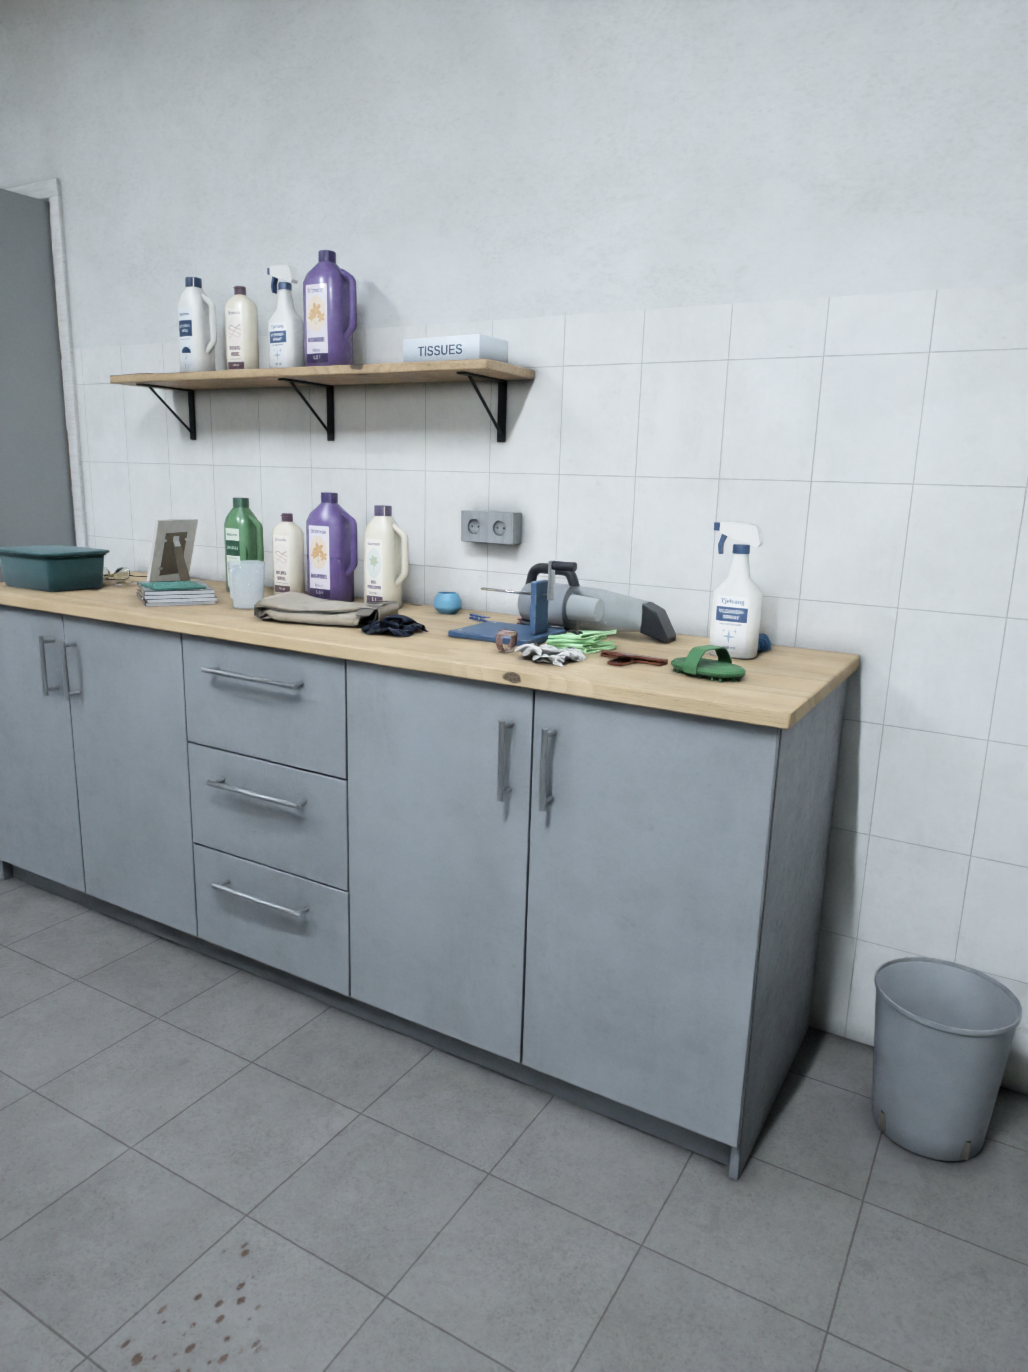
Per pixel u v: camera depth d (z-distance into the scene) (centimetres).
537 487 224.4
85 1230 150.7
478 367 201.8
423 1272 144.7
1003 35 161.6
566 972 174.1
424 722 180.6
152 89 264.2
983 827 186.8
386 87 225.5
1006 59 162.0
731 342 194.7
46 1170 163.3
